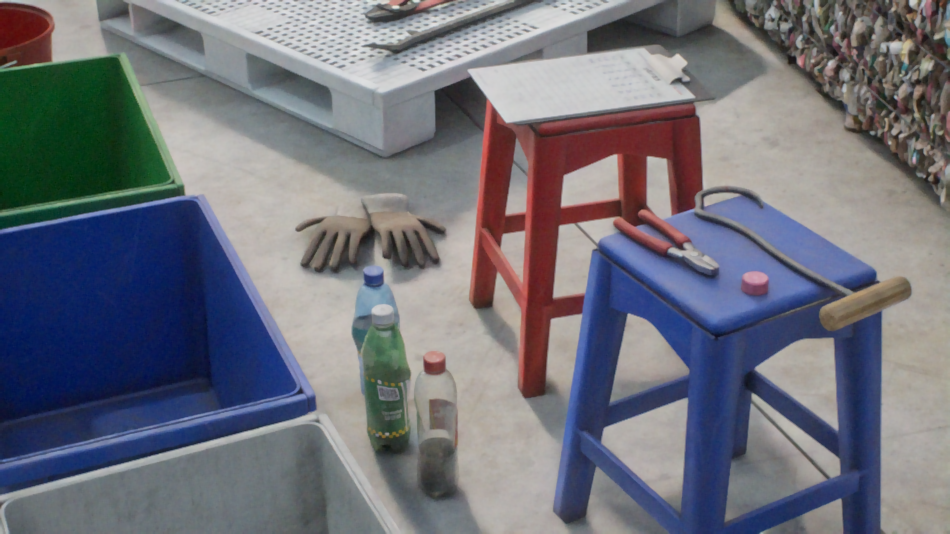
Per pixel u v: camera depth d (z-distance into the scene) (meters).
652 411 2.376
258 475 1.816
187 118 3.371
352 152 3.207
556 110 2.265
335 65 3.232
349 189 3.057
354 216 2.916
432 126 3.238
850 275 1.840
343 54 3.286
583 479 2.110
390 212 2.912
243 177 3.111
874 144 3.204
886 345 2.530
